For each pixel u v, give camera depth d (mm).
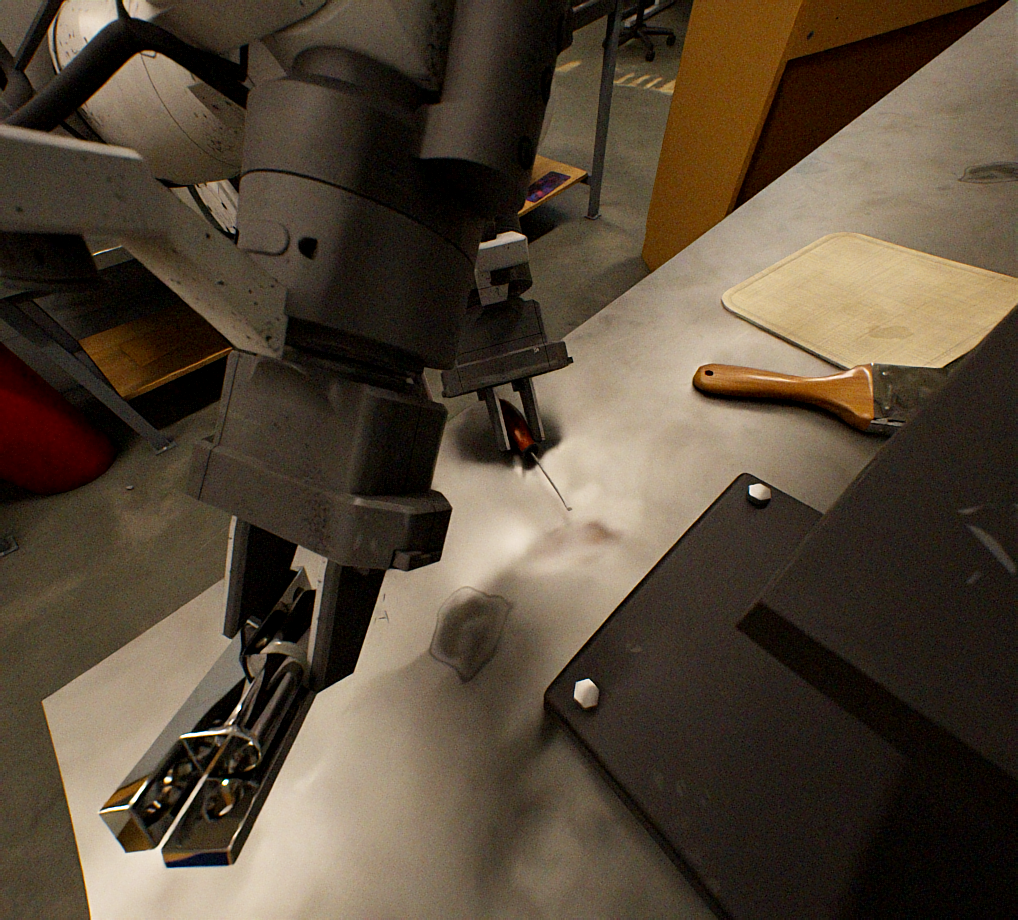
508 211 174
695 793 258
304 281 153
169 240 123
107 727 336
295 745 317
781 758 266
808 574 110
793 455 425
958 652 99
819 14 1263
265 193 156
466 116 147
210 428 1785
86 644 1322
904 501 119
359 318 157
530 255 2377
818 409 455
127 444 1761
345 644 194
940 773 100
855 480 132
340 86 151
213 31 177
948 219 614
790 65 1340
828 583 108
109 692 350
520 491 423
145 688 348
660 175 2003
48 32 268
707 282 593
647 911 262
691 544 342
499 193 163
